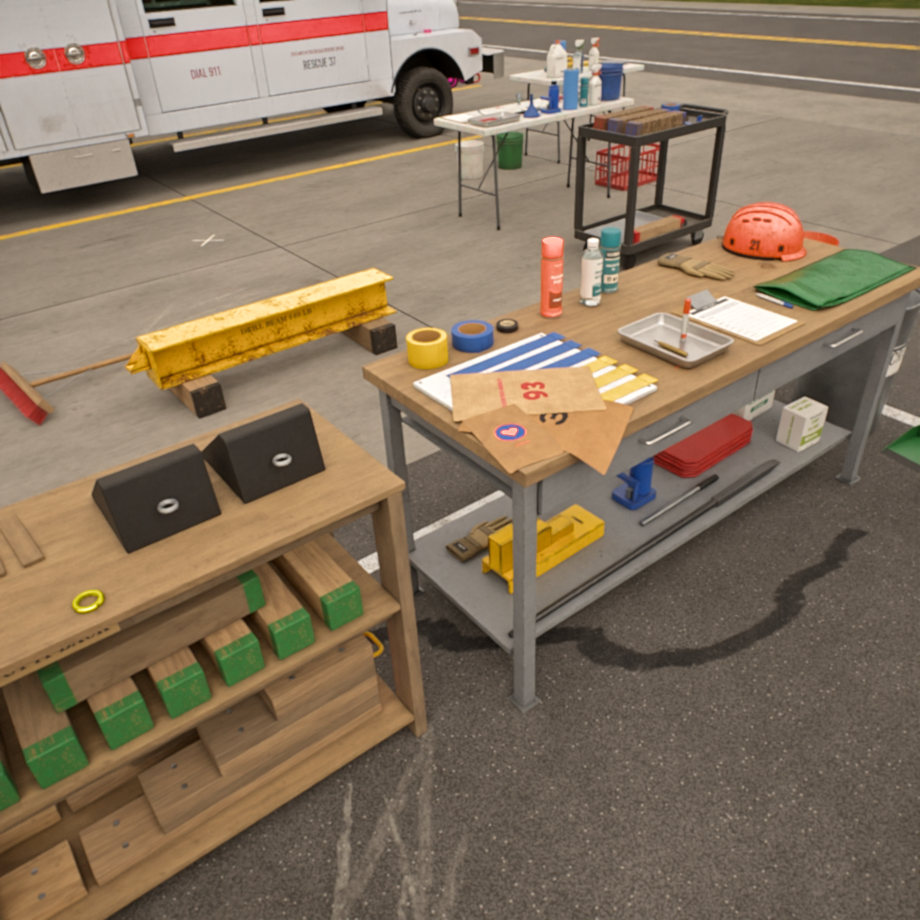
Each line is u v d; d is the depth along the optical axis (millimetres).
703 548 2773
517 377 2053
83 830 1833
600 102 5972
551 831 1926
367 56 7798
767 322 2292
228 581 1703
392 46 7913
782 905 1758
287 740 1936
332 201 6687
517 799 2001
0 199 7220
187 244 5882
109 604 1425
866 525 2839
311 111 10307
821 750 2081
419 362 2137
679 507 2668
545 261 2298
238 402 3807
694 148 7707
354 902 1804
